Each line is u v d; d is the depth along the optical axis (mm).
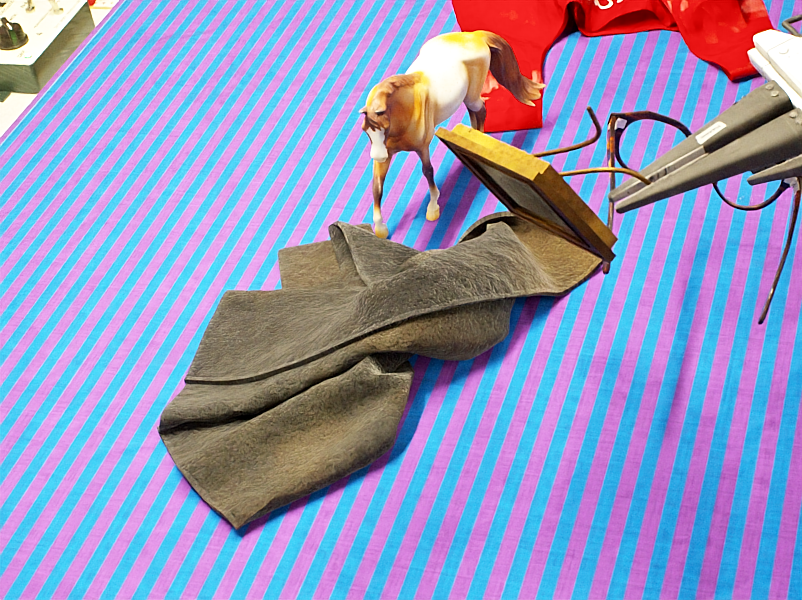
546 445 1001
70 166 1328
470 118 1268
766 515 933
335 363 1028
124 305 1168
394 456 1009
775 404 1005
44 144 1361
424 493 981
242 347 1100
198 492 994
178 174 1298
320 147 1304
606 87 1323
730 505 942
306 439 1014
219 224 1235
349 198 1242
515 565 926
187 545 970
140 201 1274
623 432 1001
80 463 1040
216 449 1007
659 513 944
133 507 1002
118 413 1074
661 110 1286
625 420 1010
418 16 1458
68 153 1345
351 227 1157
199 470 1000
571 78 1341
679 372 1039
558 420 1017
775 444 977
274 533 969
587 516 949
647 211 1181
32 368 1124
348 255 1161
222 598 933
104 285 1191
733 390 1019
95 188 1297
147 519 992
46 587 957
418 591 919
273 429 1014
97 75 1445
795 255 1119
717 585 896
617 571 913
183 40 1477
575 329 1085
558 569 920
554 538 939
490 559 932
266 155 1305
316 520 974
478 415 1030
